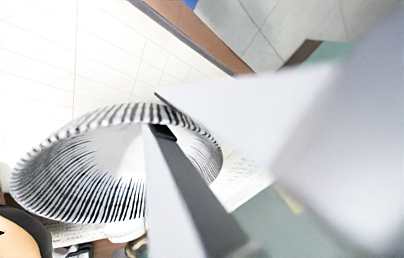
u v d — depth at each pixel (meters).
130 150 0.105
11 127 0.075
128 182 0.113
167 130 0.059
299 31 0.871
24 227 0.100
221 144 0.146
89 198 0.089
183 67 0.080
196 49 0.087
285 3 0.744
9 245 0.097
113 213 0.097
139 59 0.071
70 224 0.160
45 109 0.074
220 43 0.092
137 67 0.073
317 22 0.870
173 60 0.076
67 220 0.076
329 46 0.793
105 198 0.097
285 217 0.345
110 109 0.053
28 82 0.065
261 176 0.258
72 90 0.072
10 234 0.095
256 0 0.694
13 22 0.052
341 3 0.839
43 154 0.052
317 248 0.288
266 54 0.904
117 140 0.094
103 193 0.098
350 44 0.718
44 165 0.060
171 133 0.058
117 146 0.098
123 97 0.081
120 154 0.104
